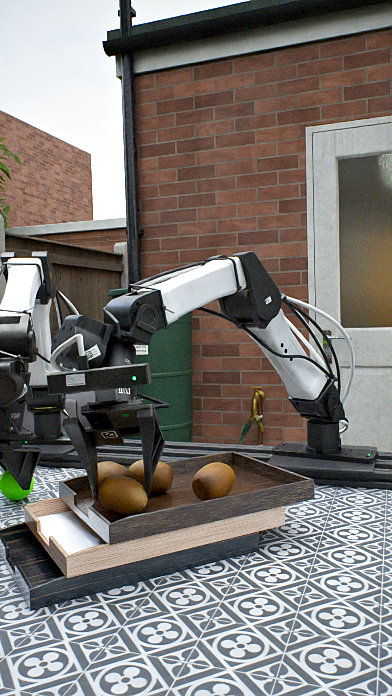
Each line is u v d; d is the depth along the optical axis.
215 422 3.276
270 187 3.094
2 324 1.023
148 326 0.831
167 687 0.519
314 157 3.010
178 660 0.559
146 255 3.358
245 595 0.682
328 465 1.097
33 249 4.415
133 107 3.269
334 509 0.964
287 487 0.819
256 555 0.792
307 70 2.995
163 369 2.856
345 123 2.948
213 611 0.648
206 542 0.763
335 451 1.143
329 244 3.010
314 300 3.052
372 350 2.970
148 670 0.545
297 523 0.905
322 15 2.934
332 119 2.968
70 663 0.559
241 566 0.759
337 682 0.519
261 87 3.079
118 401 0.760
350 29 2.893
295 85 3.020
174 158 3.266
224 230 3.193
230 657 0.561
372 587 0.693
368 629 0.603
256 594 0.683
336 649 0.569
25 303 1.070
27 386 1.032
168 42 3.141
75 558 0.680
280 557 0.783
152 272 3.352
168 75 3.249
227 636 0.597
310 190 3.025
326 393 1.123
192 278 0.912
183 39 3.112
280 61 3.038
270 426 3.171
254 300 0.976
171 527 0.735
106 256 5.505
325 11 2.865
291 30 2.989
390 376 2.952
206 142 3.198
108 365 0.818
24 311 1.042
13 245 4.183
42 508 0.872
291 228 3.070
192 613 0.645
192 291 0.911
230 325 3.213
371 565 0.751
